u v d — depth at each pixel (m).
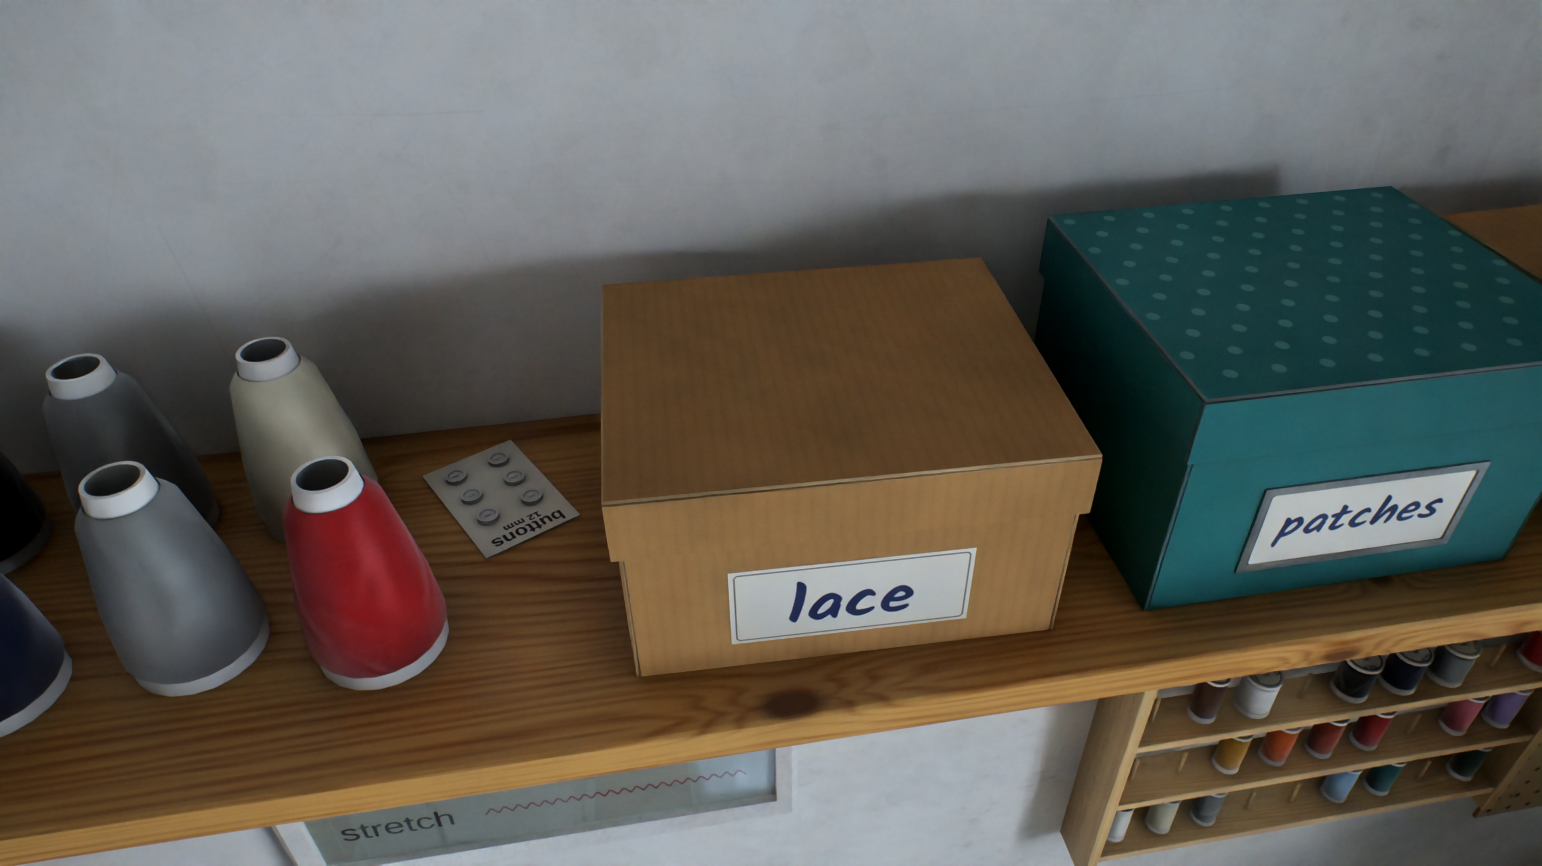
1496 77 0.610
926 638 0.489
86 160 0.497
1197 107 0.587
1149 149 0.598
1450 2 0.575
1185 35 0.559
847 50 0.531
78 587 0.522
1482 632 0.516
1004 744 0.951
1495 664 0.961
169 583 0.438
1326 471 0.469
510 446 0.610
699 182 0.560
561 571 0.530
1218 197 0.626
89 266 0.529
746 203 0.573
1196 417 0.433
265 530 0.555
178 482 0.527
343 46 0.487
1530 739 1.012
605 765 0.454
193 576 0.445
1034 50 0.549
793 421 0.446
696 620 0.458
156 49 0.473
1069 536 0.460
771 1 0.509
